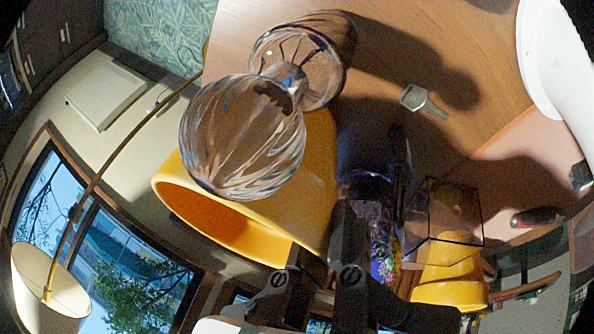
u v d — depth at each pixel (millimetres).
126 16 744
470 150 143
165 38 896
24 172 362
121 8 677
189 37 871
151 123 942
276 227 79
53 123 562
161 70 1086
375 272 246
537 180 109
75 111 685
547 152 81
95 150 717
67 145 612
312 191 95
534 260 1189
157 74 1060
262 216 77
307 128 130
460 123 130
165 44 935
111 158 500
